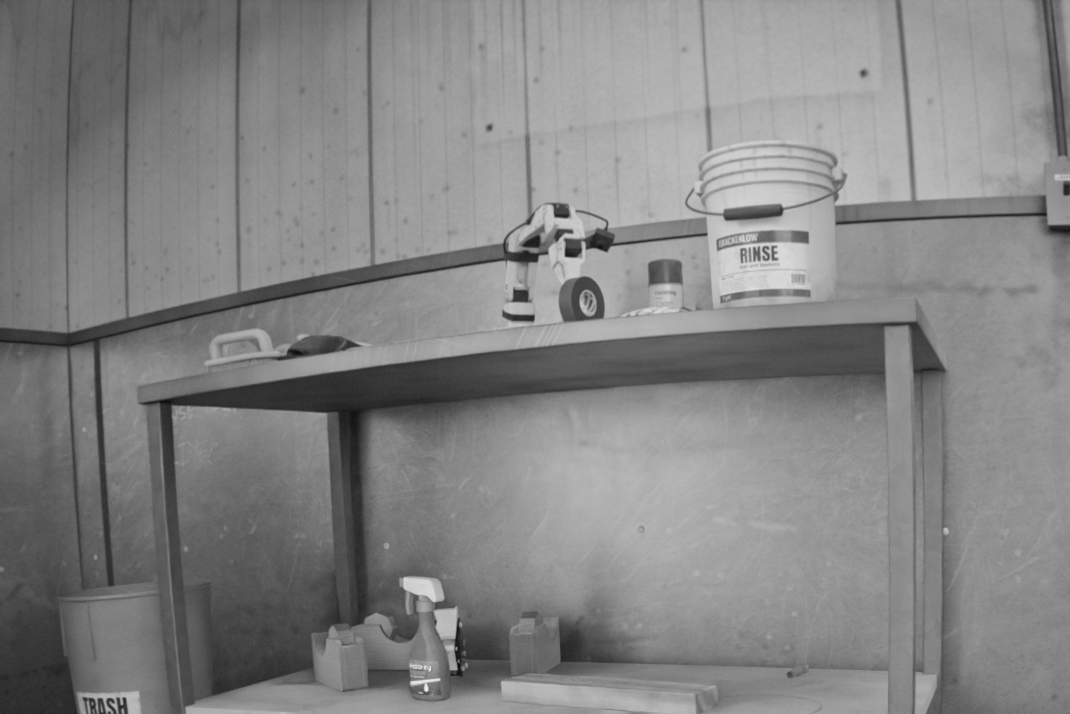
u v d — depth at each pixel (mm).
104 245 2656
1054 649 1984
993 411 1937
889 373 1396
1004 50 1767
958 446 1977
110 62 2539
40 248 2621
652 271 1892
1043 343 1873
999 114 1802
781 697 1861
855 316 1385
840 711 1727
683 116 2030
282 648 2671
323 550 2565
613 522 2274
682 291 1908
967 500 1992
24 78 2455
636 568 2276
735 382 2115
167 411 1894
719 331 1460
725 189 1515
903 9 1817
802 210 1492
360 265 2375
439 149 2242
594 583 2319
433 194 2271
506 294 1946
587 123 2107
